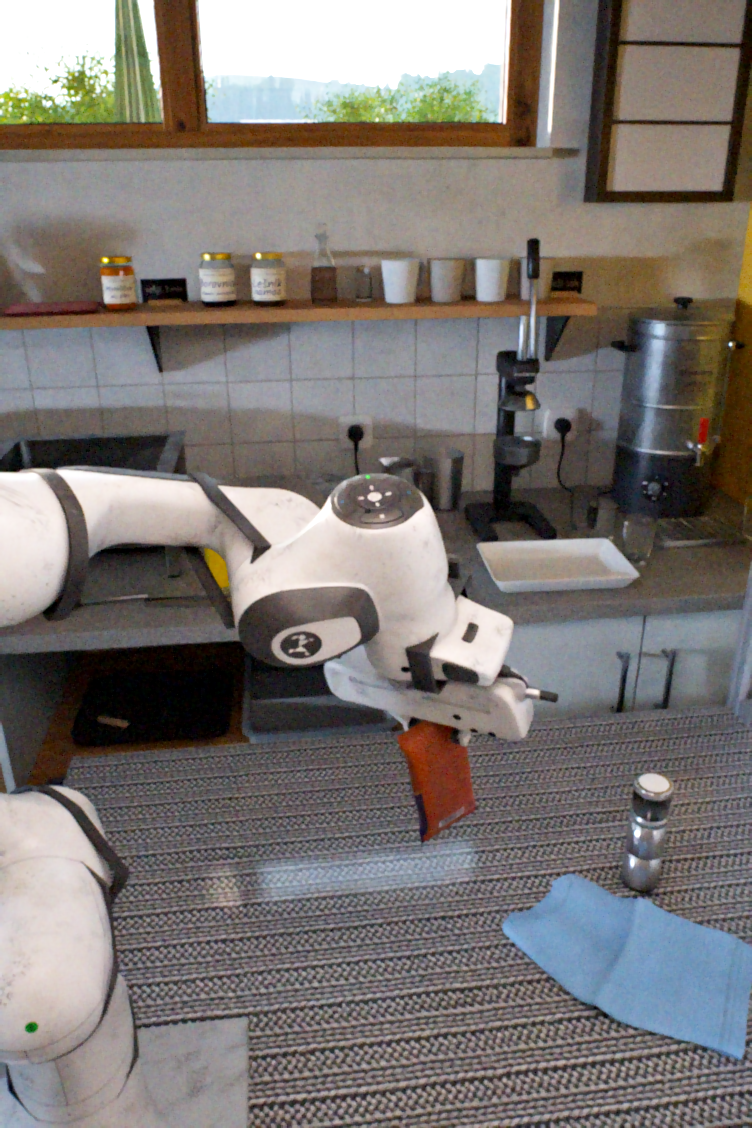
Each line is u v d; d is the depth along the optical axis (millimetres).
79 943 633
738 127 1867
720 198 1922
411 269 1856
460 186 1928
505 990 1038
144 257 1911
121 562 1802
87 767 1451
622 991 1012
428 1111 900
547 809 1345
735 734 1525
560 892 1176
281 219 1912
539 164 1928
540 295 1912
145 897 1181
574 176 1947
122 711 1915
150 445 1910
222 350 1999
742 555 1813
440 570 681
